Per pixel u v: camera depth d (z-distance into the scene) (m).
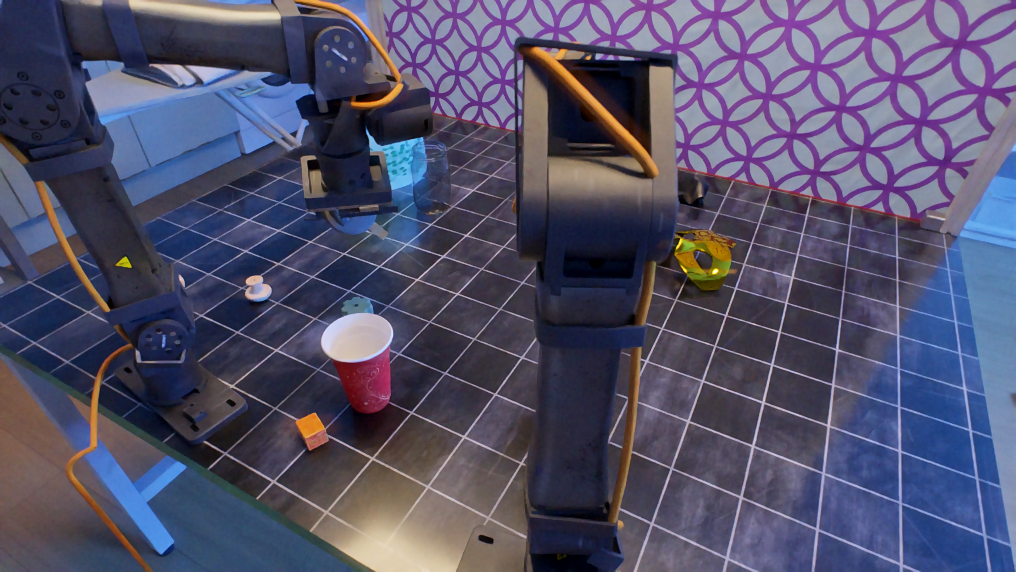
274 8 0.513
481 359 0.763
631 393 0.366
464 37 1.295
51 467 1.446
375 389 0.658
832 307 0.856
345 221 0.749
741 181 1.176
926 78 0.935
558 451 0.398
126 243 0.555
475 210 1.074
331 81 0.542
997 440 1.541
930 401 0.712
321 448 0.648
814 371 0.751
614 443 0.657
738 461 0.639
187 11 0.472
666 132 0.312
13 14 0.412
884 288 0.895
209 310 0.837
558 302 0.334
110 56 0.465
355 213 0.671
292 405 0.697
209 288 0.878
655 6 1.069
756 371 0.750
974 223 2.324
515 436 0.664
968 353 0.781
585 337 0.345
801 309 0.852
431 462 0.635
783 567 0.546
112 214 0.535
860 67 0.969
